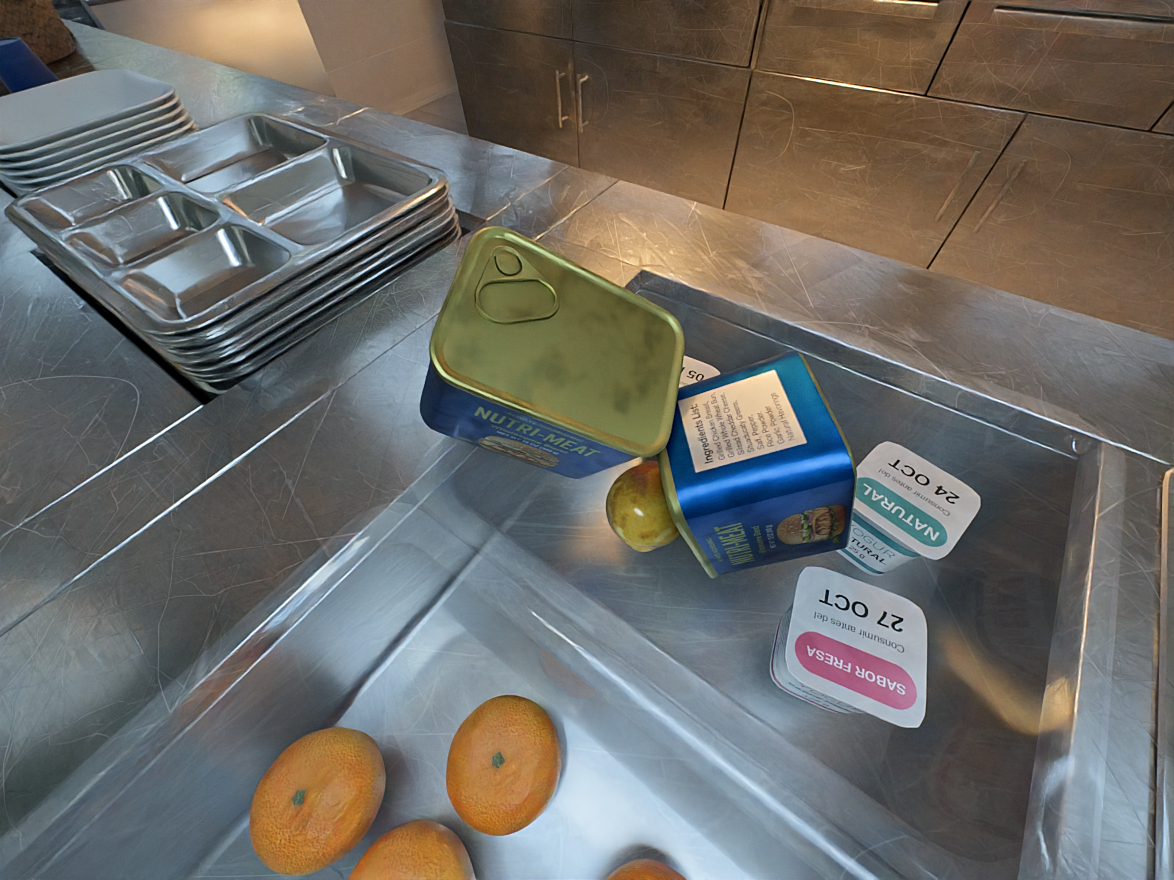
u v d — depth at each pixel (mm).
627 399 224
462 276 201
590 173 470
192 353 299
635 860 215
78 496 262
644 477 301
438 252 396
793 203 1411
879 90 1119
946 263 1279
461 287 200
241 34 1310
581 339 221
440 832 218
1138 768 169
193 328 285
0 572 237
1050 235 1112
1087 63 909
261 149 511
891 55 1066
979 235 1194
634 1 1300
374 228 348
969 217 1181
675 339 246
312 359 322
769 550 267
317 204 432
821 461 205
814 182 1338
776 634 281
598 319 228
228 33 1293
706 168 1498
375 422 285
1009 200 1114
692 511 223
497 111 1841
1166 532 218
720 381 248
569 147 1755
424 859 203
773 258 368
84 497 262
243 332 309
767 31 1171
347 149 440
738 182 1467
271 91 668
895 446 292
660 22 1297
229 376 319
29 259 419
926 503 268
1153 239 1016
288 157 497
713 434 232
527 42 1571
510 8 1526
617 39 1394
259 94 662
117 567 235
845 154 1248
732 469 218
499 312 206
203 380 318
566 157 1794
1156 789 166
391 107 2883
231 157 496
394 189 428
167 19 1209
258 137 507
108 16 1147
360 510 249
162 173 420
